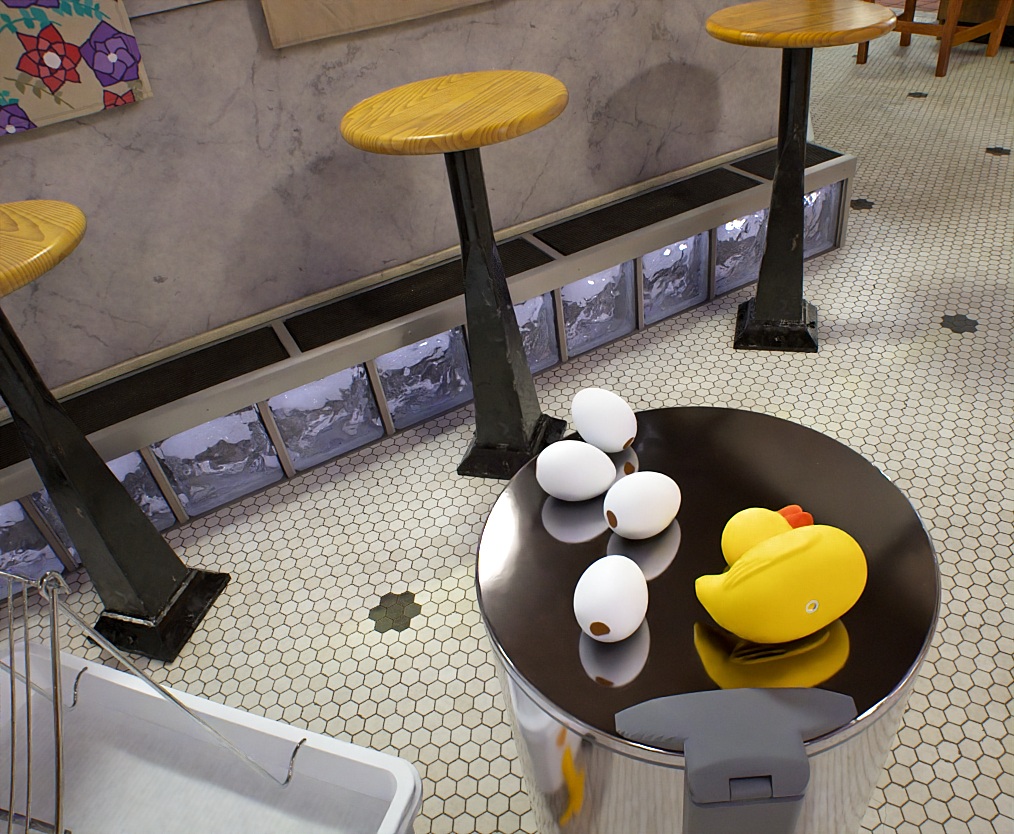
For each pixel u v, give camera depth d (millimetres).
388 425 1631
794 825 391
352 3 1326
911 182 2393
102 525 1140
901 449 1433
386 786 864
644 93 1776
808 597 402
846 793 454
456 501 1462
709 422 597
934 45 3710
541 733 461
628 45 1692
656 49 1732
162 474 1428
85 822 902
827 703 395
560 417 1633
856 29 1250
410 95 1193
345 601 1298
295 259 1557
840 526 497
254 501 1532
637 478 495
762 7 1456
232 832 875
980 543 1234
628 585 430
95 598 1367
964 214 2179
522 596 482
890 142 2688
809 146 2030
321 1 1299
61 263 1335
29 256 852
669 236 1750
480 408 1453
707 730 386
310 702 1148
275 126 1410
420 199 1629
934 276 1918
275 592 1332
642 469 562
